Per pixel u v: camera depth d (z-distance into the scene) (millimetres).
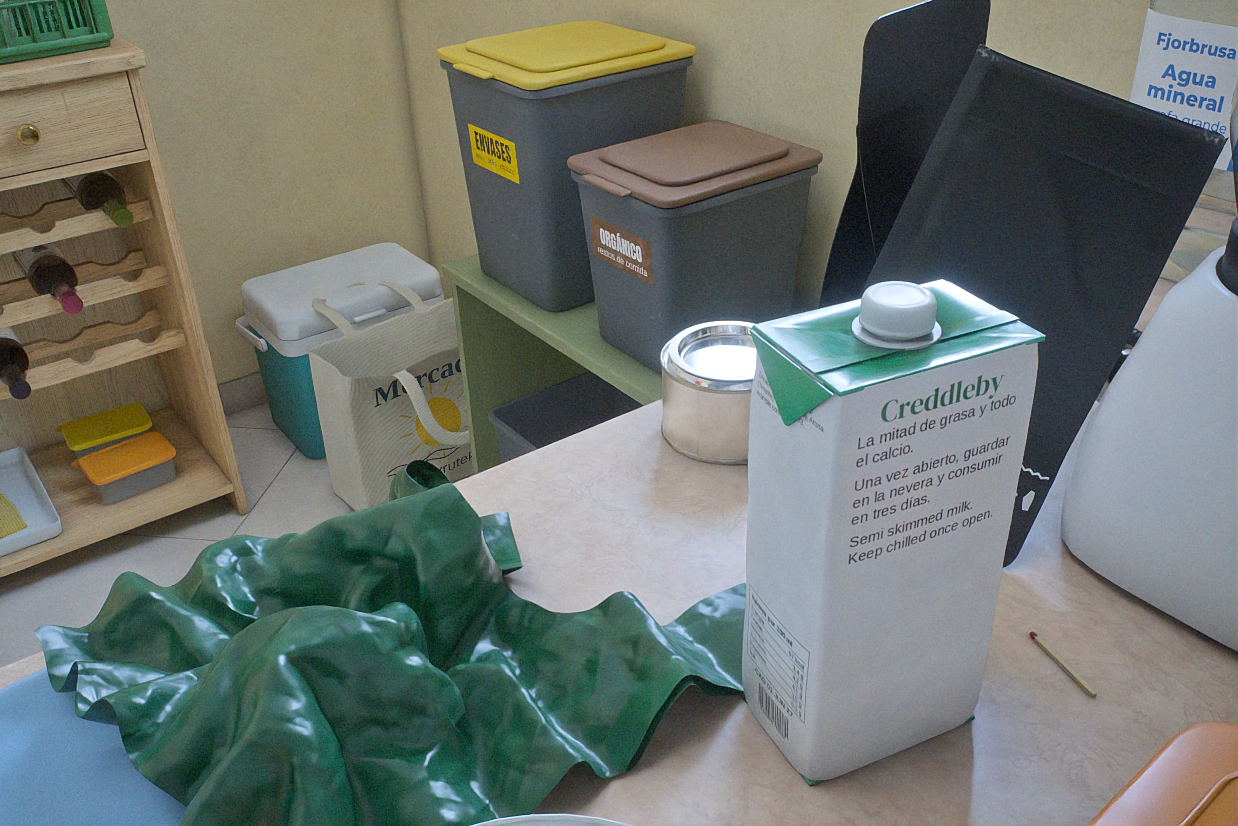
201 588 555
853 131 1458
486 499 658
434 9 2276
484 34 2146
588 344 1568
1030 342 398
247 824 429
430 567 523
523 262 1664
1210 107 809
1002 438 414
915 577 429
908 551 420
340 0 2332
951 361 386
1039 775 470
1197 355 508
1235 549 505
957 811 455
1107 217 581
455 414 2209
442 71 2336
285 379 2290
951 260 599
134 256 2124
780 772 476
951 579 440
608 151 1449
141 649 530
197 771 444
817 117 1503
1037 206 587
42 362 2239
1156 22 826
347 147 2469
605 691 498
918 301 396
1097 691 510
